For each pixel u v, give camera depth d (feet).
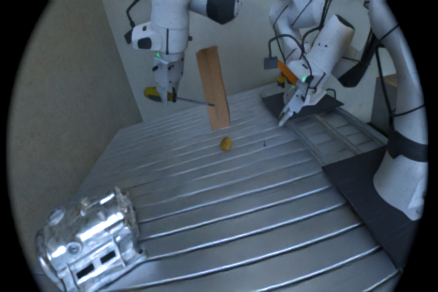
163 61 1.416
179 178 2.258
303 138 2.161
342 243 1.217
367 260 1.076
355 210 1.297
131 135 3.763
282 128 2.572
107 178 2.675
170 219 1.789
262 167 2.049
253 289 1.155
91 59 3.832
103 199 1.499
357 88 6.287
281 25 2.465
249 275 1.230
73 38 3.282
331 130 2.155
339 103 2.550
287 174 1.875
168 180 2.281
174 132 3.348
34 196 2.055
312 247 1.261
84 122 3.332
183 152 2.719
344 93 6.342
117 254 1.447
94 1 4.178
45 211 2.184
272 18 2.540
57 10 2.813
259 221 1.539
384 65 5.945
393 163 1.168
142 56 5.353
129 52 5.266
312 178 1.750
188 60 5.522
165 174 2.396
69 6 3.183
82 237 1.361
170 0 1.104
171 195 2.054
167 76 1.481
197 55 2.558
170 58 1.411
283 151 2.176
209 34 5.255
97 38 4.172
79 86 3.327
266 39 5.422
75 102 3.159
